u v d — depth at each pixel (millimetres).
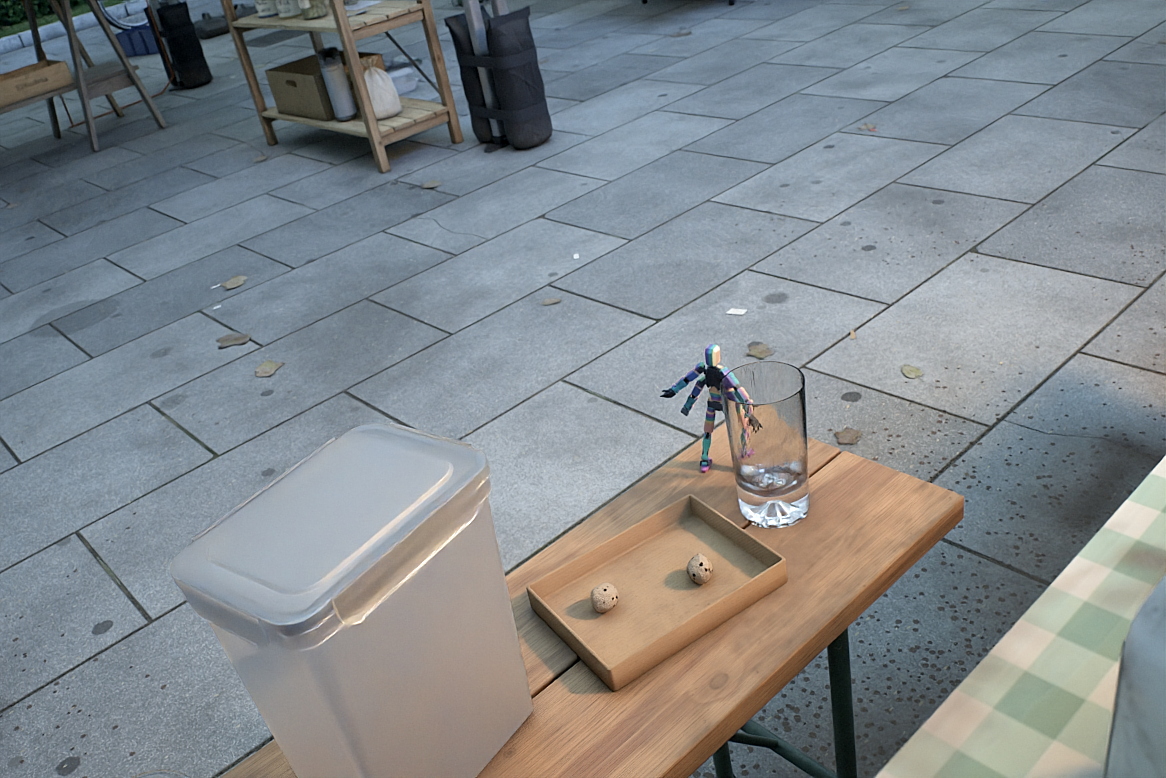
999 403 1807
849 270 2356
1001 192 2586
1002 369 1898
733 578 866
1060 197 2500
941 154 2879
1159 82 3102
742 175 3013
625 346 2225
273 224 3363
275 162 4022
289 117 4020
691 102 3756
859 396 1900
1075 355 1896
